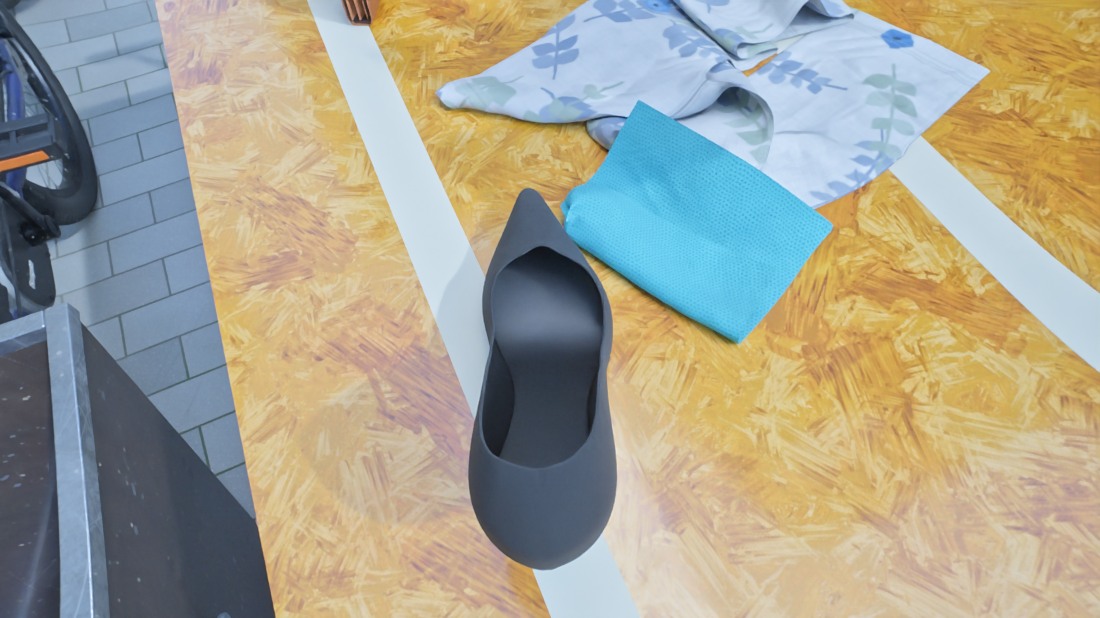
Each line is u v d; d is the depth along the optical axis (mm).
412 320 396
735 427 353
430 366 380
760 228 406
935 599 307
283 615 316
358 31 538
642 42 489
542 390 328
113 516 434
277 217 442
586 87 473
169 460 580
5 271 952
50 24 1785
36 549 650
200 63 527
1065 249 401
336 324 397
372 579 322
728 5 520
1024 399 354
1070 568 314
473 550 327
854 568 315
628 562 321
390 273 414
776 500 333
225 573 620
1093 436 344
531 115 468
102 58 1713
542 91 473
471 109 487
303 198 449
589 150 461
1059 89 468
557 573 319
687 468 343
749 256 407
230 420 1179
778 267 402
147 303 1316
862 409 355
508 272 397
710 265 403
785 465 342
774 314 387
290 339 393
